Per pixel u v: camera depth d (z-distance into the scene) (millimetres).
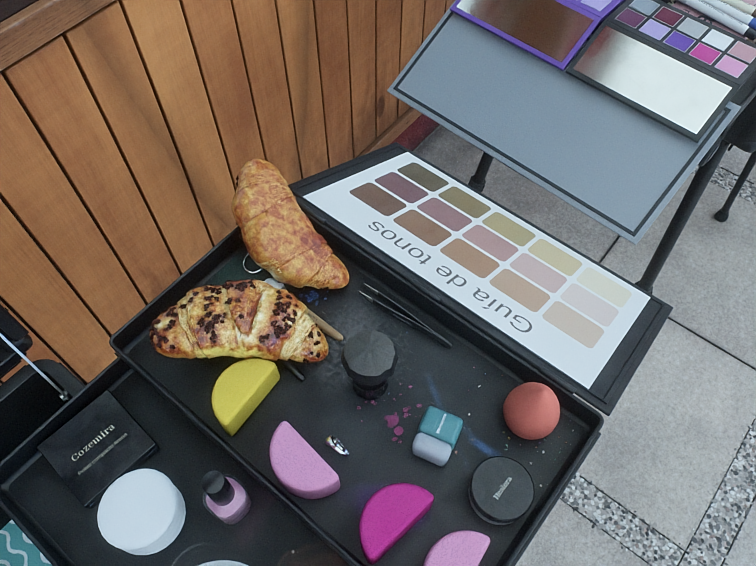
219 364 533
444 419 483
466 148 1955
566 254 645
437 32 785
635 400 1535
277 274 542
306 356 513
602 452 1470
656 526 1387
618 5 737
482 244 616
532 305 561
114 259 1137
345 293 568
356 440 500
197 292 504
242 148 1255
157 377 528
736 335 1624
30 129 864
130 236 1137
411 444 498
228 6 1024
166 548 488
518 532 464
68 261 1051
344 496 478
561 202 1846
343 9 1268
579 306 579
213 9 1003
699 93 671
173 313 500
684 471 1447
